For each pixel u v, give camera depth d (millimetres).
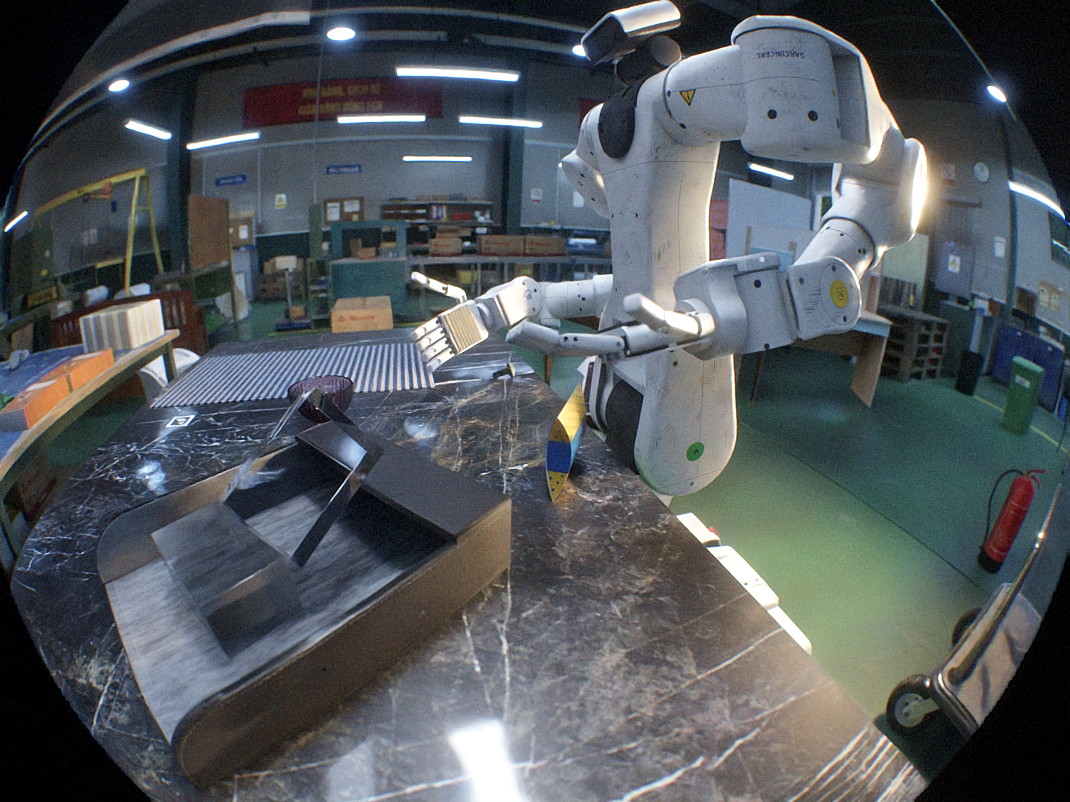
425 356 714
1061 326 2709
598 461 588
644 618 334
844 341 3197
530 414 729
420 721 238
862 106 304
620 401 681
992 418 2731
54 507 342
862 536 1510
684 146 460
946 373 4133
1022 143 2415
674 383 542
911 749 566
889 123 345
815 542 1512
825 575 1328
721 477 2015
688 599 352
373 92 6300
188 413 663
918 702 614
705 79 355
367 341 1145
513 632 321
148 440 555
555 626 328
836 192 470
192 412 668
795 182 7850
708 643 304
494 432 662
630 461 651
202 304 2792
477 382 866
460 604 341
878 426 2589
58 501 357
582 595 361
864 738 187
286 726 203
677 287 431
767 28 279
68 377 754
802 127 304
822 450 2266
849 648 1000
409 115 5233
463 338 794
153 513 318
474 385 850
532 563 400
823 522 1631
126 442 538
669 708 251
